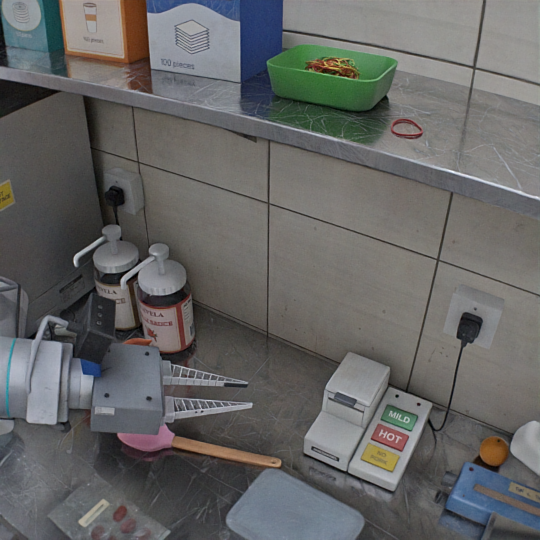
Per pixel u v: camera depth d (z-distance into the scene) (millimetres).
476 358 912
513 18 616
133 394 658
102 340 602
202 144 992
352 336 1039
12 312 748
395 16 696
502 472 887
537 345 834
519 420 927
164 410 672
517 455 703
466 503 795
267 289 1098
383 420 919
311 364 1092
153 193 1129
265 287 1095
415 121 583
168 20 664
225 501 848
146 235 1213
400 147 528
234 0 610
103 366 680
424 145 534
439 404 1012
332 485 875
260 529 810
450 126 577
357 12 720
